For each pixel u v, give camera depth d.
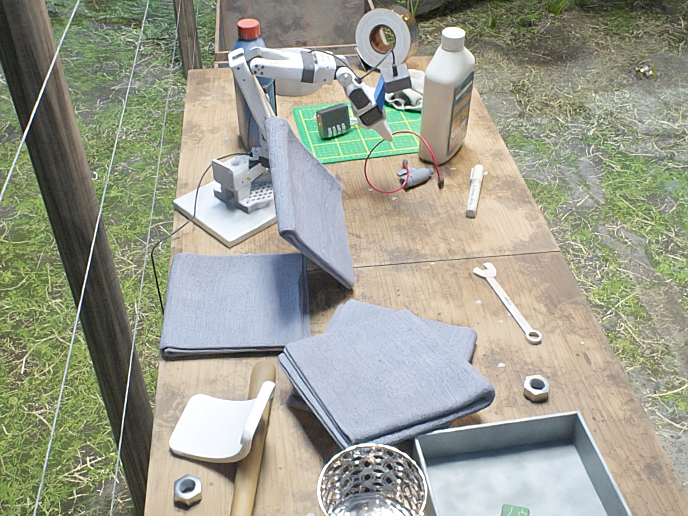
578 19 4.111
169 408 0.993
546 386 0.996
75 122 1.196
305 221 1.067
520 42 3.891
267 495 0.893
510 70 3.650
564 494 0.888
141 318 2.361
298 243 1.029
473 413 0.928
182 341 1.057
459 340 1.050
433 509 0.832
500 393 1.009
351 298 1.153
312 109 1.594
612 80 3.564
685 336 2.288
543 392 0.989
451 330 1.071
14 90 1.120
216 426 0.944
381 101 1.245
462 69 1.328
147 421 1.612
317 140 1.499
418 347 1.004
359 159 1.448
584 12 4.184
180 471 0.919
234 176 1.254
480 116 1.574
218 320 1.091
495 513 0.870
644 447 0.942
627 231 2.683
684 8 4.218
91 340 1.440
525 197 1.352
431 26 4.052
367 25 1.689
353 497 0.887
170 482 0.908
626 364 2.204
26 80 1.104
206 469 0.921
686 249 2.604
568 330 1.098
